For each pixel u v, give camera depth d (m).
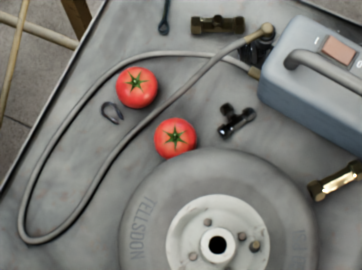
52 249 1.012
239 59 1.080
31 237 1.020
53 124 1.075
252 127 1.048
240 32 1.085
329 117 0.930
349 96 0.921
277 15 1.105
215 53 1.054
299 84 0.933
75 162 1.053
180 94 1.021
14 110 1.868
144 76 1.043
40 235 1.020
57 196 1.037
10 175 1.046
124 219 0.945
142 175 1.038
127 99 1.036
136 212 0.937
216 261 0.915
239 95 1.066
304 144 1.033
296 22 0.964
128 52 1.104
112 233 1.013
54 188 1.042
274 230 0.923
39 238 1.010
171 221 0.944
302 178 1.016
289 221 0.916
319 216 0.996
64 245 1.012
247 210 0.947
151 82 1.042
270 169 0.946
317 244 0.915
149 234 0.927
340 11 1.886
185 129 1.010
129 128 1.063
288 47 0.951
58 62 1.904
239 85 1.072
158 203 0.939
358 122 0.910
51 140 1.058
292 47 0.950
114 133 1.063
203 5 1.121
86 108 1.079
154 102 1.074
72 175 1.046
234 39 1.097
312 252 0.905
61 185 1.042
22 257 1.011
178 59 1.094
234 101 1.064
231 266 0.933
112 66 1.099
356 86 0.869
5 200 1.041
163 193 0.943
